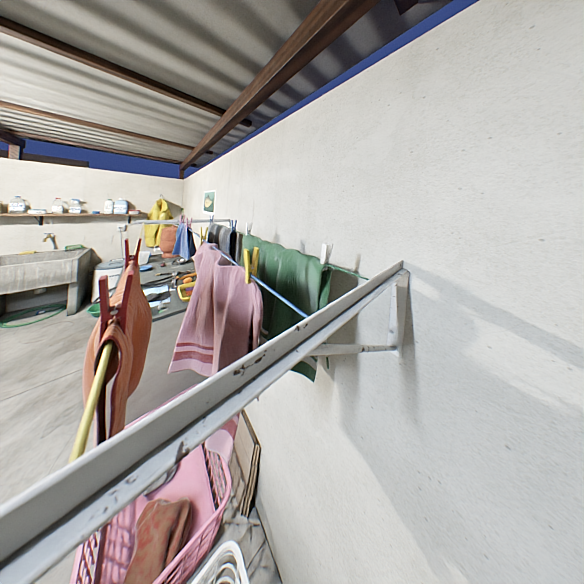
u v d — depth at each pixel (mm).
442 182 309
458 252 288
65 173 1997
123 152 2227
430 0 506
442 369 296
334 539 433
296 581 522
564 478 207
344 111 478
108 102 1123
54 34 666
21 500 55
